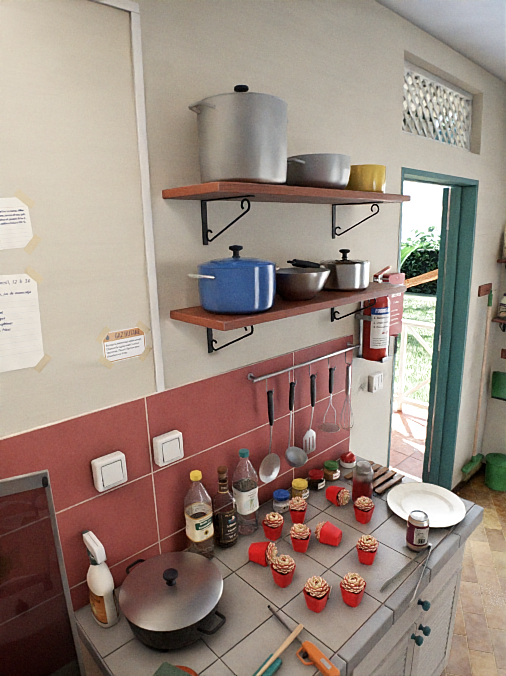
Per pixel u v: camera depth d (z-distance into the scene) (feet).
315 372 5.572
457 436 9.499
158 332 3.910
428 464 9.962
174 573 3.529
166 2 3.491
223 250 4.312
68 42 3.045
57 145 3.120
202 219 4.072
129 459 3.912
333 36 4.899
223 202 4.220
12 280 3.060
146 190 3.615
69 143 3.175
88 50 3.149
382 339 5.894
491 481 10.102
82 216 3.330
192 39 3.710
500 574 7.576
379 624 3.581
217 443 4.613
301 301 4.296
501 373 9.917
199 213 4.054
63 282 3.312
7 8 2.749
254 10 4.100
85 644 3.577
